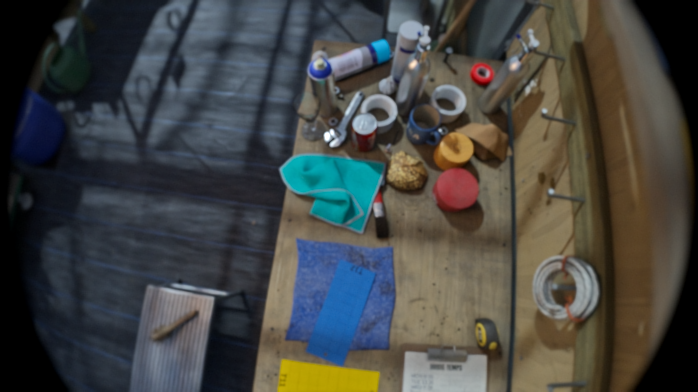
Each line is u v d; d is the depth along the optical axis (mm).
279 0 2124
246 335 1524
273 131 1830
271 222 1683
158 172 1767
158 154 1799
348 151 869
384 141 877
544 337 594
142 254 1634
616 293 424
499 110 904
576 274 461
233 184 1744
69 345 1483
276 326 744
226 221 1686
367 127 762
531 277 683
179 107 1884
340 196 797
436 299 760
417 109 816
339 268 777
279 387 703
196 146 1810
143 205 1712
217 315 1551
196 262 1625
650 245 371
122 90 1932
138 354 1220
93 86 1949
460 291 764
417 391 697
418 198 831
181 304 1283
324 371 714
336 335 736
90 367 1456
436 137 792
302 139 879
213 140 1820
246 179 1751
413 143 875
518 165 811
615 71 464
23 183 1757
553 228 623
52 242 1648
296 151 869
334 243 797
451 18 1881
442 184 773
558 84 645
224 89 1917
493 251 791
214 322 1541
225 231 1671
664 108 189
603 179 477
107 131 1848
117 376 1451
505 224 810
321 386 704
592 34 524
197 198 1722
